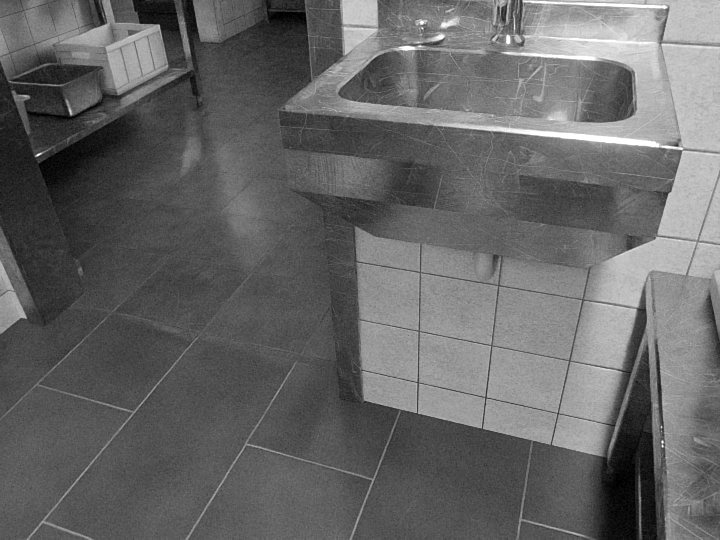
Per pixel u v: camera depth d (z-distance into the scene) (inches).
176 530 46.01
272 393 57.41
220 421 54.80
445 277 45.21
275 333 64.54
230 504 47.72
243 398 57.02
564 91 30.87
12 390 58.95
